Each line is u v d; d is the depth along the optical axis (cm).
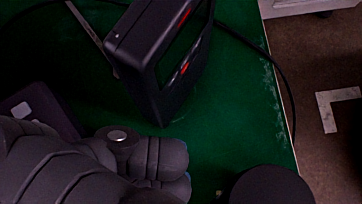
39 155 8.1
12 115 28.7
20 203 7.7
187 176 17.4
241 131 34.5
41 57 36.8
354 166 106.9
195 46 25.7
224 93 35.5
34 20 37.9
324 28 118.5
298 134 109.6
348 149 108.2
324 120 110.5
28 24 37.8
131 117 35.0
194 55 27.6
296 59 115.9
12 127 8.8
